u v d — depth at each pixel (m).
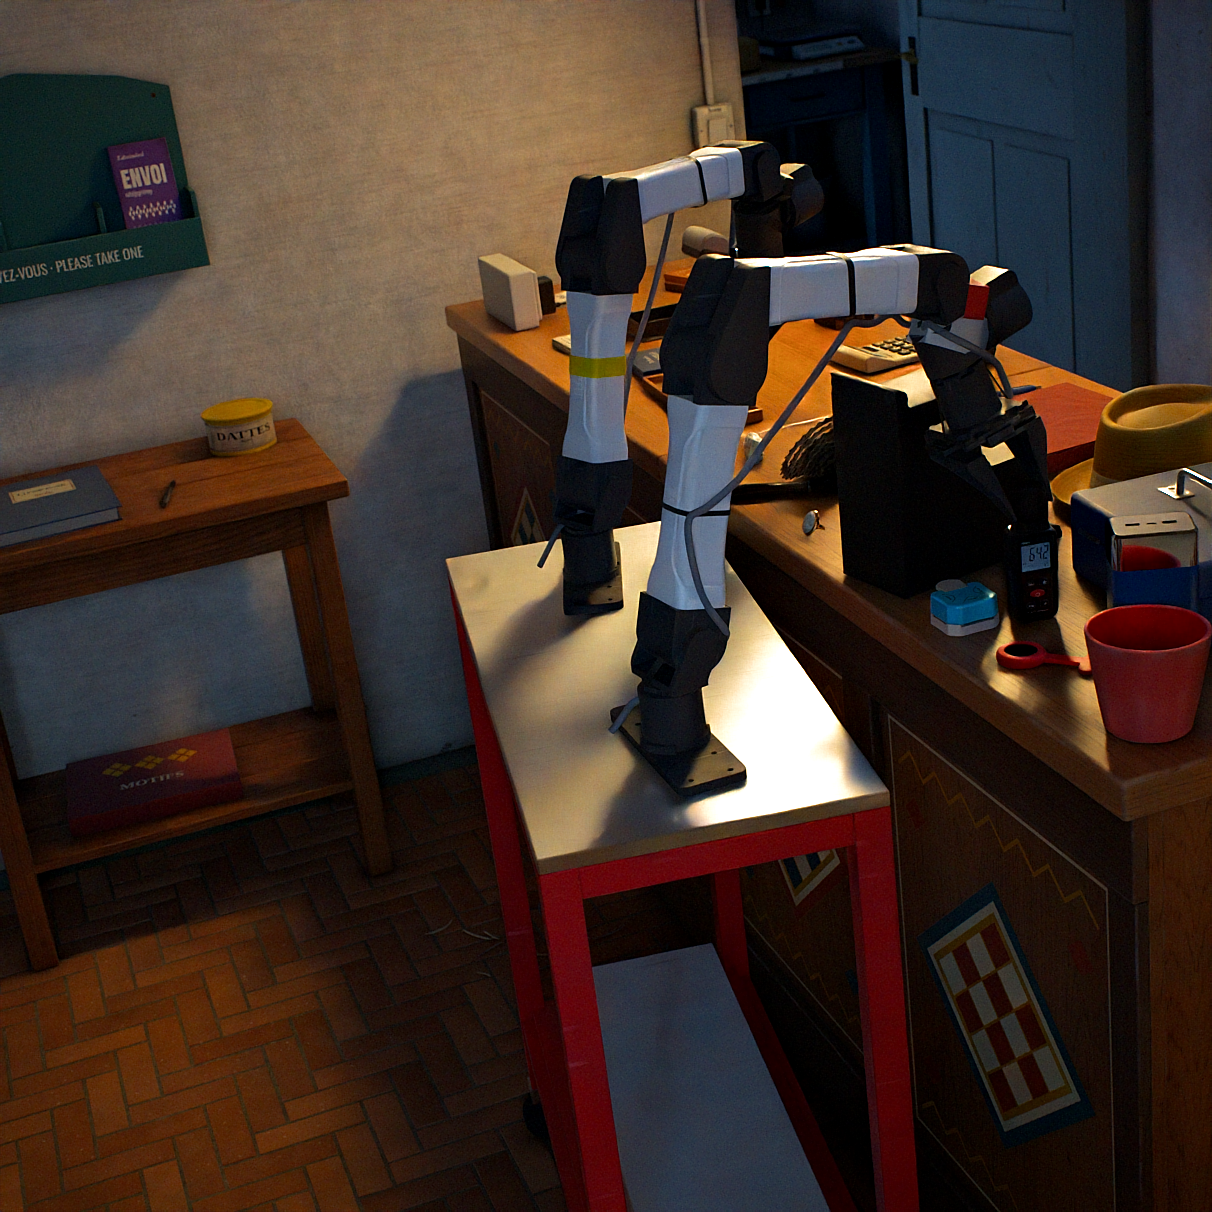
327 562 3.290
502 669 2.113
